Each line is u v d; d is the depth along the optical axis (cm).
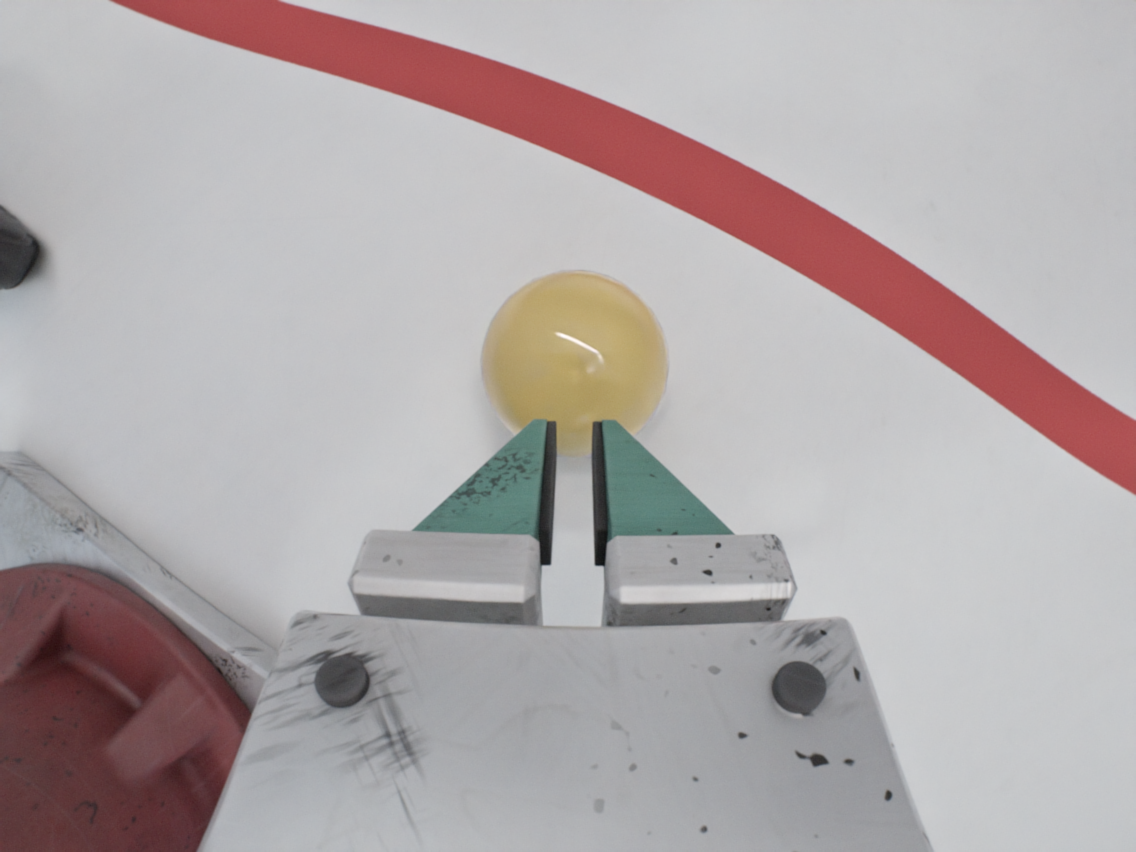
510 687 5.4
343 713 5.1
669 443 17.0
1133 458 16.2
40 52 18.9
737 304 17.1
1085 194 16.7
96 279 18.2
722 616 6.9
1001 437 16.5
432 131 17.8
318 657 5.6
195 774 14.3
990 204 16.9
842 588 16.5
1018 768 15.8
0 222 16.0
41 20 19.0
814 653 5.6
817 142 17.2
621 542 7.4
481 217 17.6
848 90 17.3
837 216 17.1
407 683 5.4
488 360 13.4
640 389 12.8
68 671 14.1
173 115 18.4
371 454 17.4
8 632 13.8
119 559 16.0
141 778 12.8
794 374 16.9
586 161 17.5
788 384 16.9
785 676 5.2
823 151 17.2
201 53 18.5
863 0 17.4
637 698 5.3
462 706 5.2
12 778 10.8
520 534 7.8
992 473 16.5
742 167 17.3
